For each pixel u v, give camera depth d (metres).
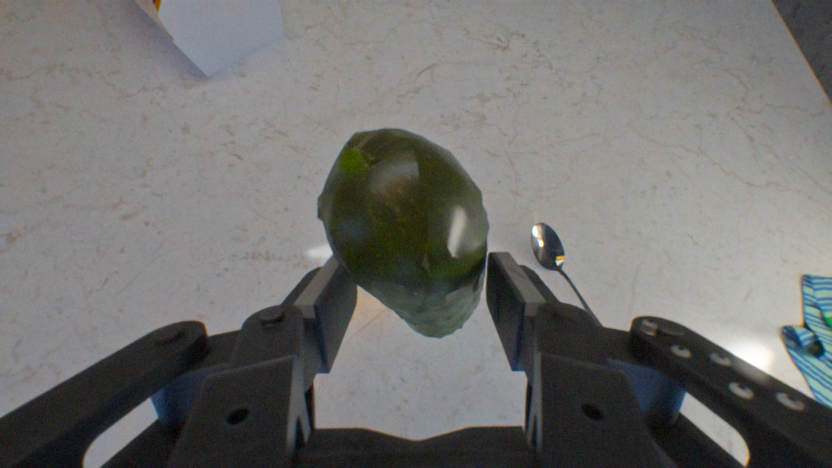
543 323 0.063
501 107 0.484
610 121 0.488
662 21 0.581
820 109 0.526
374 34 0.522
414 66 0.503
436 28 0.536
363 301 0.368
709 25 0.585
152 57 0.475
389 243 0.065
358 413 0.327
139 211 0.389
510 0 0.574
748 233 0.433
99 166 0.407
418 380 0.342
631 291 0.393
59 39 0.476
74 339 0.335
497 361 0.354
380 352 0.349
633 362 0.059
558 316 0.064
